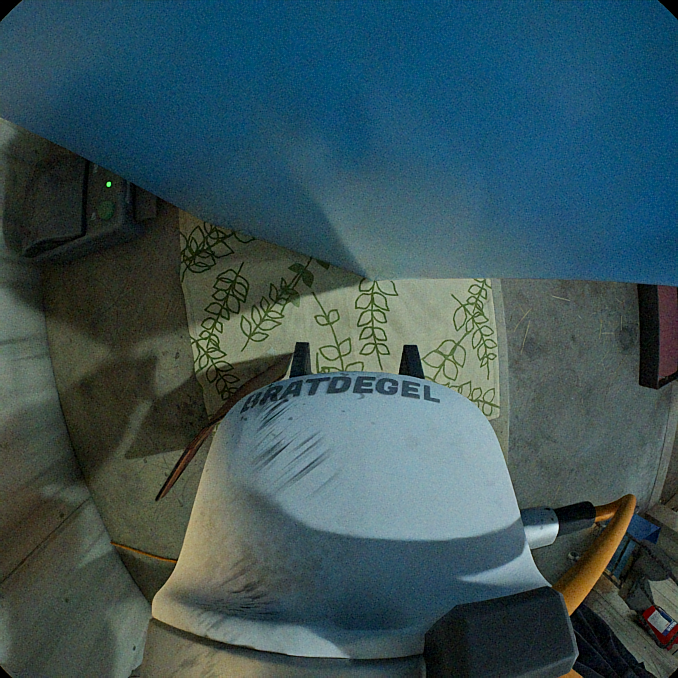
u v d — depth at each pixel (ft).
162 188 0.594
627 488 4.614
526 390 4.032
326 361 1.242
